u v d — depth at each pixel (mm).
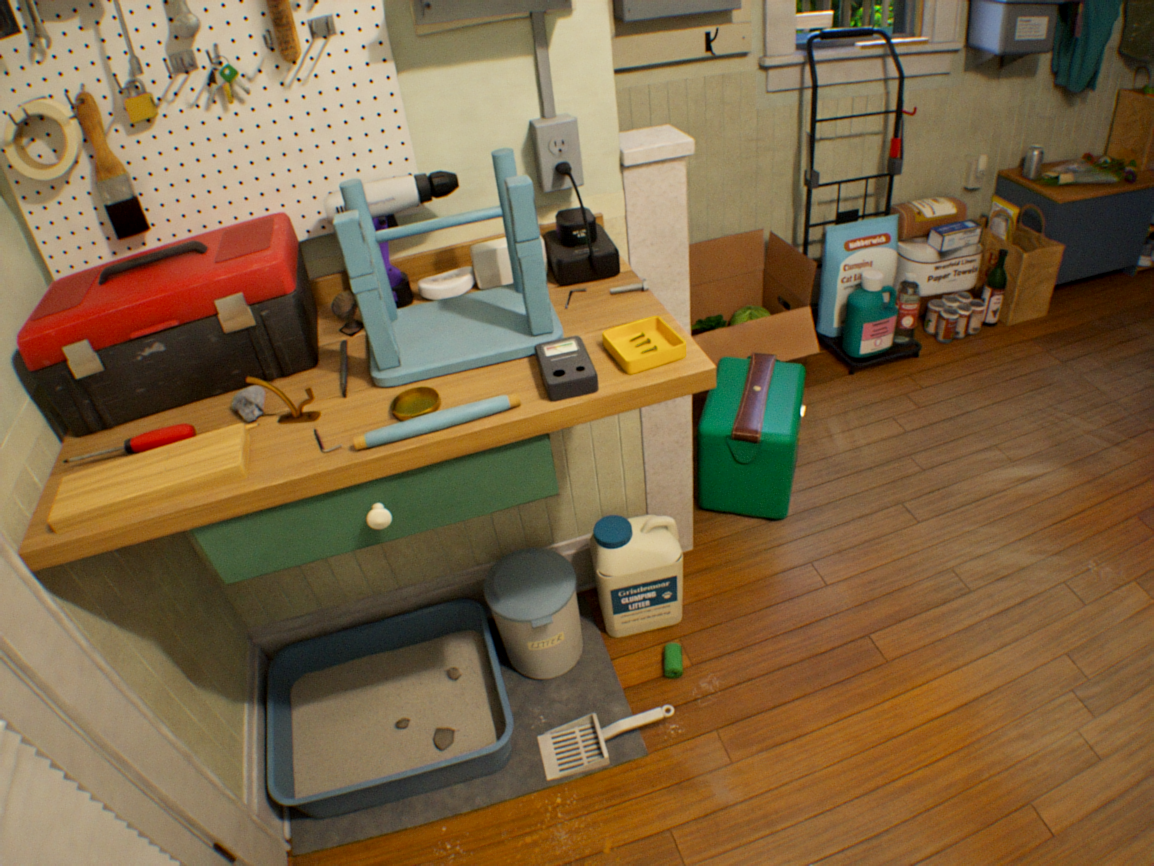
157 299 866
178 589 1250
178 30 830
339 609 1591
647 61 1983
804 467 2043
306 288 1048
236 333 930
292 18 882
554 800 1357
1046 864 1112
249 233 972
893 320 2295
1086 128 2625
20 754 684
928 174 2542
